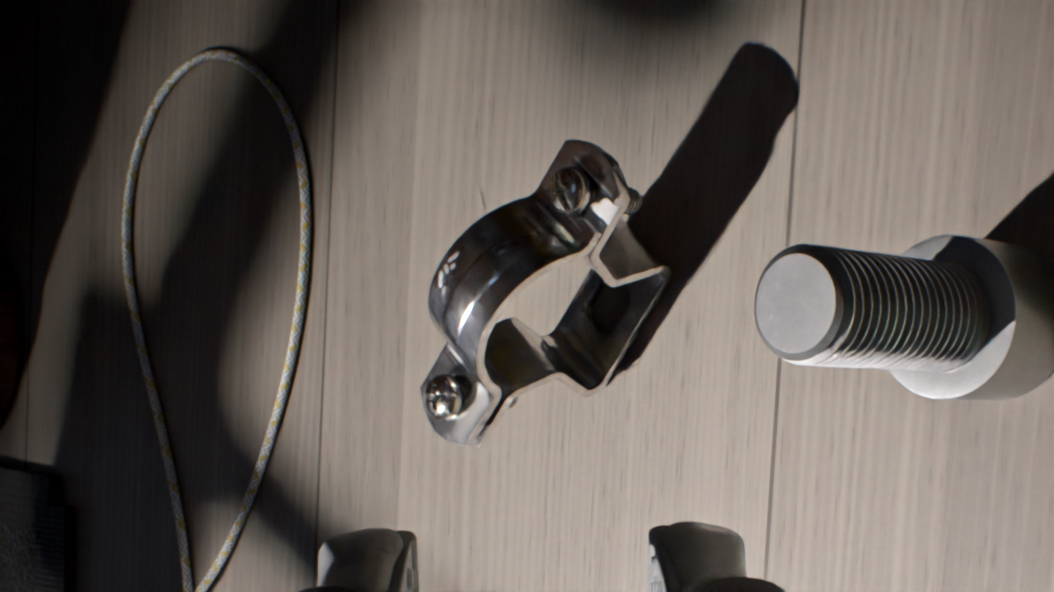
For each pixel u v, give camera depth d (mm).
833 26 362
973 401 343
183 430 520
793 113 369
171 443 524
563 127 413
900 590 355
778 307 292
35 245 572
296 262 482
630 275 382
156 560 531
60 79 559
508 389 388
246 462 500
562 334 413
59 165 561
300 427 483
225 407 506
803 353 289
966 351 317
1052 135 330
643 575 401
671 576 238
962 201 343
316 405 478
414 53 447
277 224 487
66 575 558
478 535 437
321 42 472
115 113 539
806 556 370
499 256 366
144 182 529
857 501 361
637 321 397
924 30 347
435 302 377
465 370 390
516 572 429
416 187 448
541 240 367
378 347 460
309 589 231
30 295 575
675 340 393
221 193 504
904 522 354
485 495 435
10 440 586
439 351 444
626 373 403
